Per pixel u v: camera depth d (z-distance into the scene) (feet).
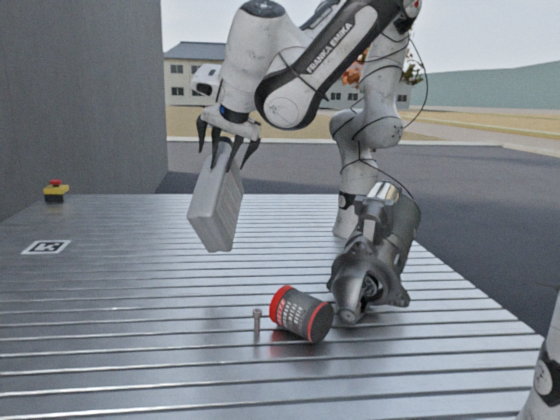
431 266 3.395
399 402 1.862
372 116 3.599
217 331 2.386
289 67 1.817
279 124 1.983
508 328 2.501
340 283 2.457
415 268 3.345
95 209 4.732
